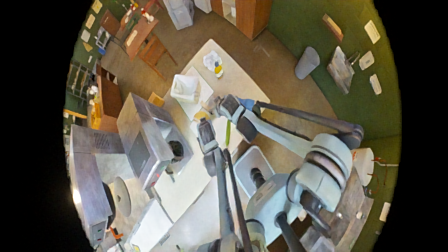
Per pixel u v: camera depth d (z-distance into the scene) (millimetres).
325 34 1094
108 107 1428
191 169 932
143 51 1252
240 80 990
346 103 1375
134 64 2202
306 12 1130
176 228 1720
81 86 1780
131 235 842
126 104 509
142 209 822
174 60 1946
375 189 584
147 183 469
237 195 243
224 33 2081
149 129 532
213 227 1702
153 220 893
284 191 561
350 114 1380
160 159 478
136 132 483
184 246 1668
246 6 1388
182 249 1638
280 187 581
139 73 2142
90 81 1068
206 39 2089
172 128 929
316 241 776
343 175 116
